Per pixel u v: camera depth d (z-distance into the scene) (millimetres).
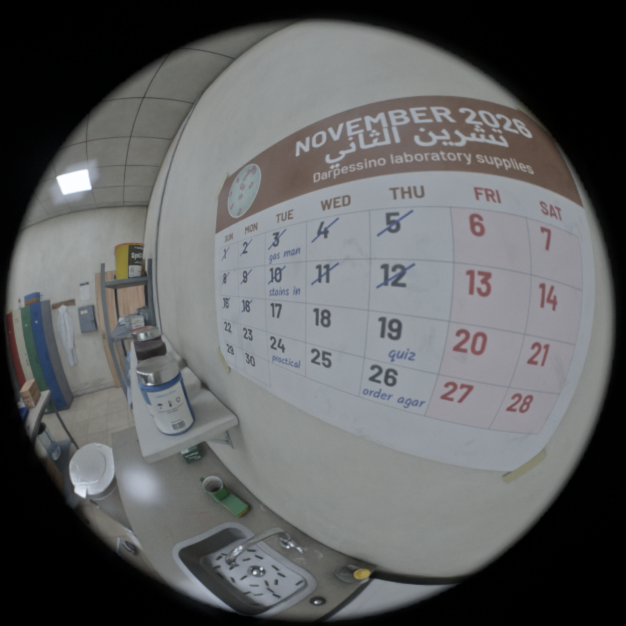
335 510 191
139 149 769
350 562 186
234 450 399
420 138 69
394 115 70
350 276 127
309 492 220
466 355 85
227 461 521
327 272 138
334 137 106
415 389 108
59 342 1013
